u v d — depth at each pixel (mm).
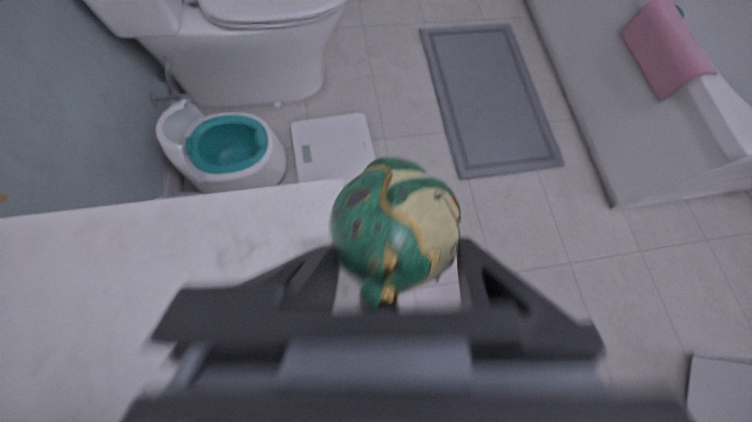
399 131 1271
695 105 891
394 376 62
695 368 1026
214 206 239
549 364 89
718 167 857
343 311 72
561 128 1342
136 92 935
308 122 1222
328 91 1307
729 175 971
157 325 76
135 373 199
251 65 1028
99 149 756
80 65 730
